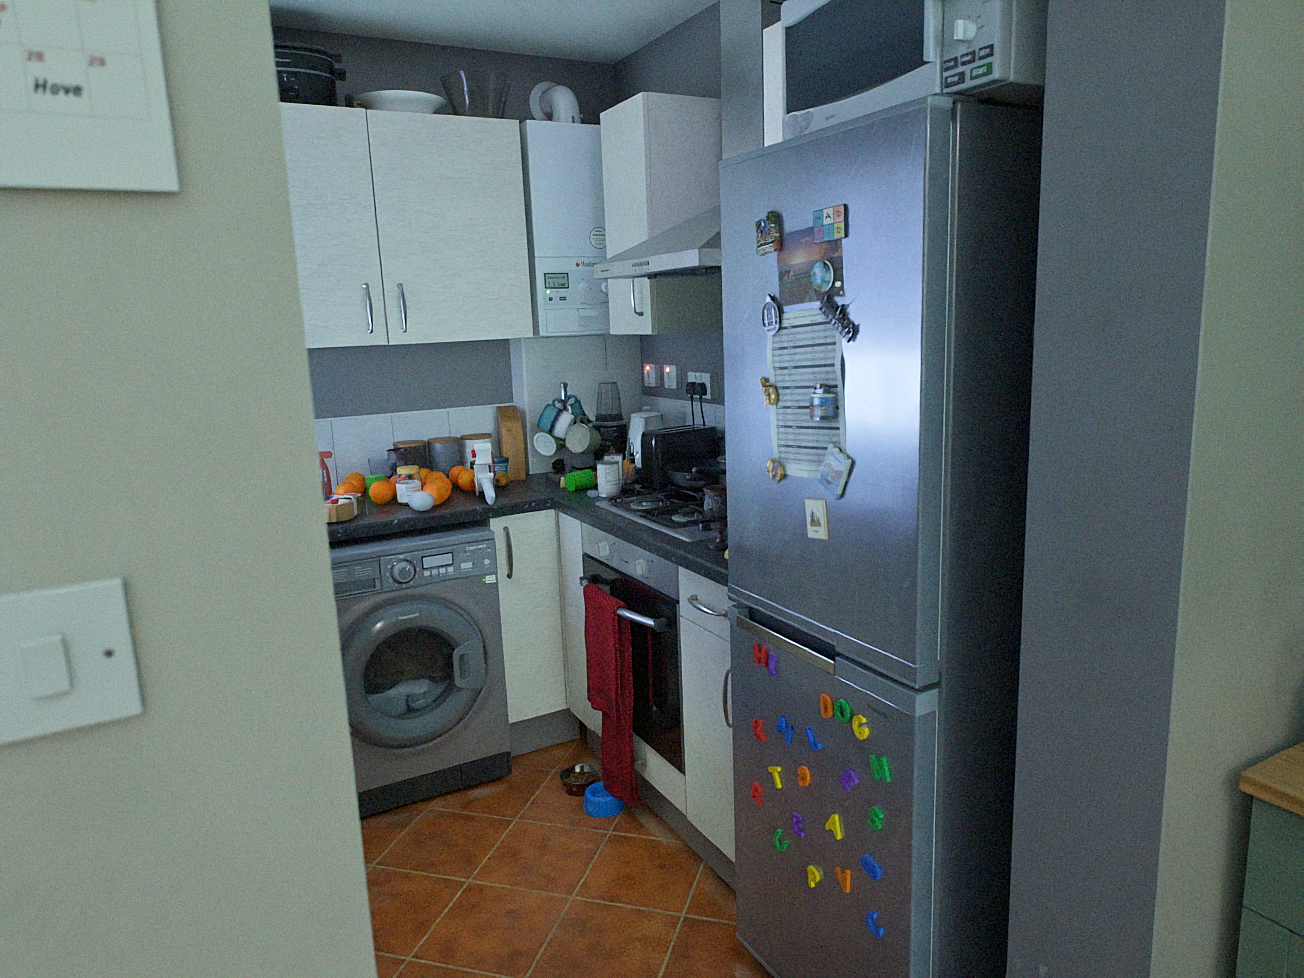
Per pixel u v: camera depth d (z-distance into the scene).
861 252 1.401
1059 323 1.179
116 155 0.483
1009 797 1.574
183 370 0.522
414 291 2.845
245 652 0.562
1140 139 1.053
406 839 2.572
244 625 0.559
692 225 2.447
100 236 0.493
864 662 1.516
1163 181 1.035
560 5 2.736
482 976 2.021
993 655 1.495
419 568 2.630
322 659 0.586
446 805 2.746
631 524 2.463
